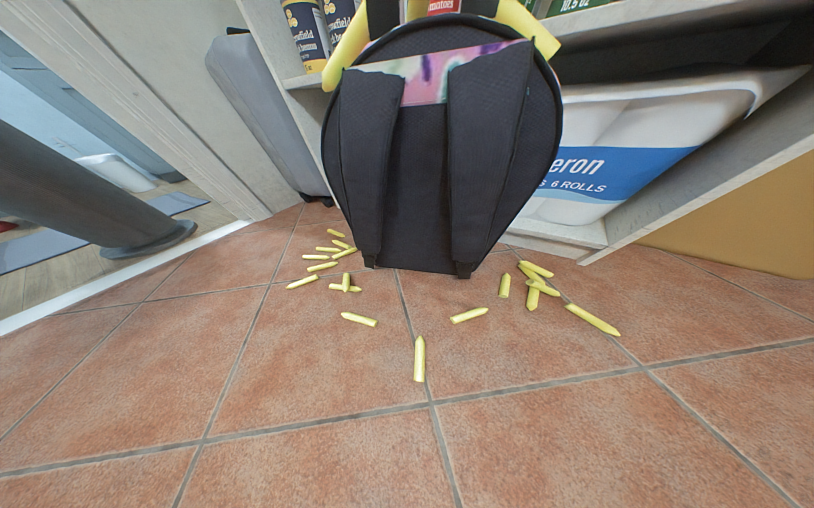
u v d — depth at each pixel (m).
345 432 0.247
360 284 0.442
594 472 0.204
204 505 0.210
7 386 0.332
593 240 0.376
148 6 0.369
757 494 0.185
